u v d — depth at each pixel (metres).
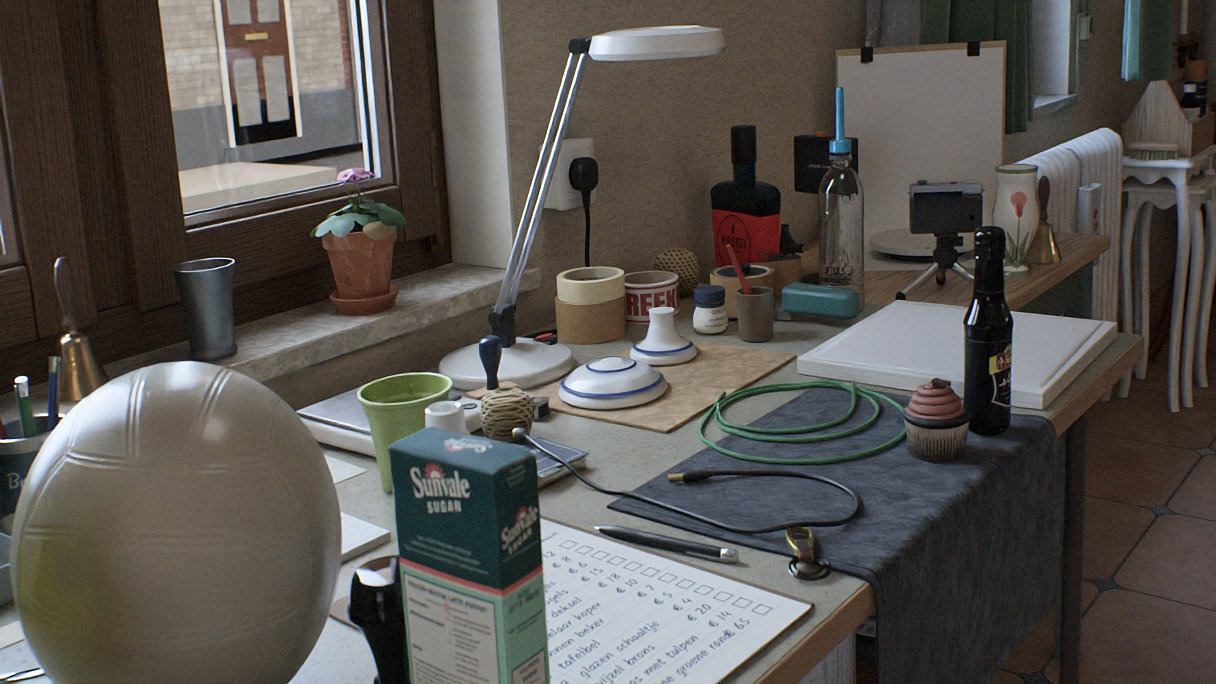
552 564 1.004
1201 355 3.832
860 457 1.186
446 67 1.736
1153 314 4.473
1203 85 3.713
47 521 0.715
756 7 2.168
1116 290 3.573
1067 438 1.533
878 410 1.299
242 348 1.413
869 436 1.240
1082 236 2.255
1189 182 3.642
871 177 2.357
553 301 1.798
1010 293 1.895
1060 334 1.476
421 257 1.757
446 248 1.795
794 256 1.800
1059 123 3.497
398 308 1.552
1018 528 1.187
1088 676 2.338
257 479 0.739
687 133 2.033
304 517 0.761
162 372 0.771
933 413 1.154
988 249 1.182
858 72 2.321
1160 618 2.526
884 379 1.392
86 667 0.713
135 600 0.700
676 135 2.008
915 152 2.332
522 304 1.745
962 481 1.111
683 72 2.009
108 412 0.739
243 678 0.741
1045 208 2.068
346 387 1.502
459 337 1.650
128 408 0.739
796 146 2.017
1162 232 4.502
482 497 0.687
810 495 1.107
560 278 1.667
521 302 1.743
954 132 2.311
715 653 0.853
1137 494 3.118
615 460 1.232
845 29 2.436
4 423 1.120
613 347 1.626
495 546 0.688
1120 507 3.051
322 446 1.328
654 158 1.966
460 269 1.756
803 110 2.332
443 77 1.744
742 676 0.831
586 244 1.768
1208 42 4.723
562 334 1.667
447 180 1.778
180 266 1.385
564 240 1.806
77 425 0.743
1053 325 1.516
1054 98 3.461
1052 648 2.442
